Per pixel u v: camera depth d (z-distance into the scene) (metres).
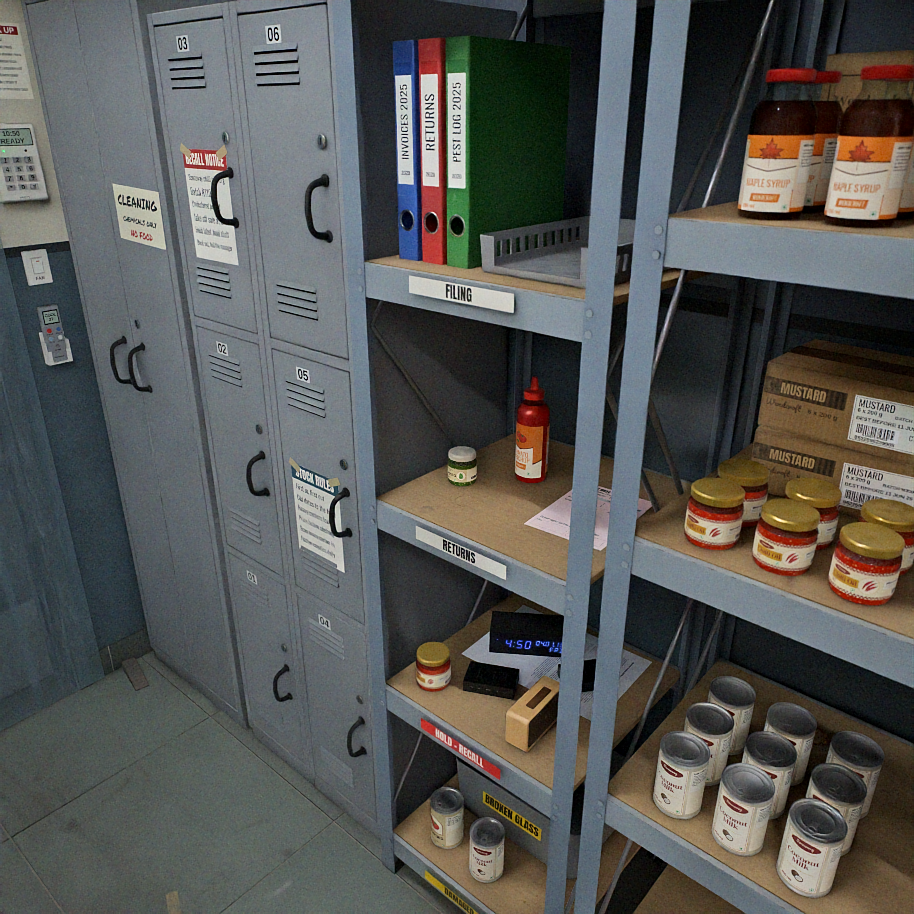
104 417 2.226
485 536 1.300
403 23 1.251
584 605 1.148
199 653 2.270
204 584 2.097
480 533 1.309
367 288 1.253
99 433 2.228
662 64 0.829
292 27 1.223
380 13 1.213
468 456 1.451
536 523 1.338
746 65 1.091
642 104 1.339
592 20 1.352
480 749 1.440
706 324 1.385
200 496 1.950
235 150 1.417
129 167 1.686
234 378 1.665
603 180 0.916
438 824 1.715
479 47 1.080
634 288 0.933
